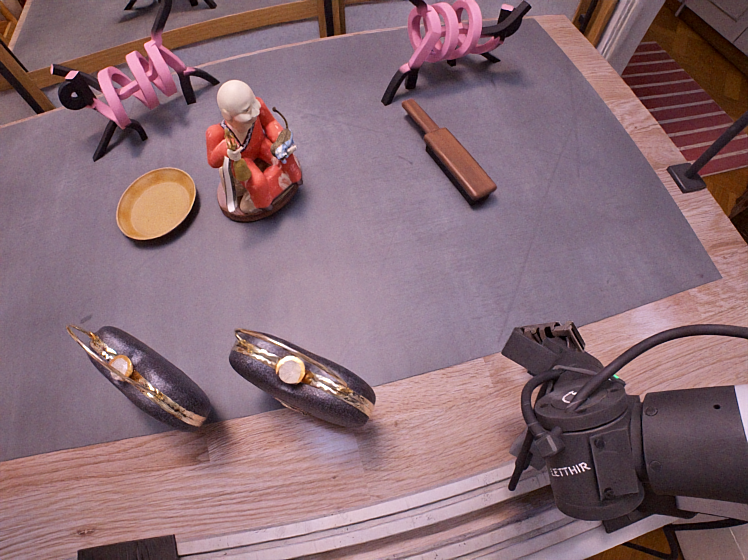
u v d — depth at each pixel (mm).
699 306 570
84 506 466
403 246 624
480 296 586
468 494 445
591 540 442
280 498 476
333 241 630
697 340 546
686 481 171
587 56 844
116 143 745
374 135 724
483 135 722
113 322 579
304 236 636
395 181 678
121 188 692
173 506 470
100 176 708
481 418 514
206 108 774
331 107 760
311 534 429
